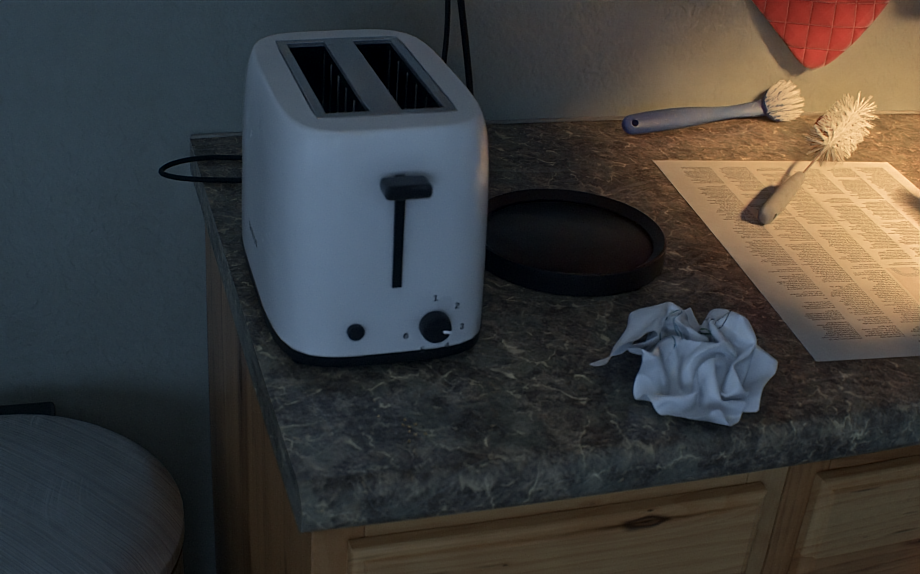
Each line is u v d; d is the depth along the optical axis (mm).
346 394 951
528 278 1108
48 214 1363
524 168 1352
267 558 1152
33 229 1366
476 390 968
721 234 1241
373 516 866
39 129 1314
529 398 963
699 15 1472
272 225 957
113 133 1341
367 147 898
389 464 878
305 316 950
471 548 915
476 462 887
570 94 1475
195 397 1527
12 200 1343
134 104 1332
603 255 1147
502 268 1120
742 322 970
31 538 1164
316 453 883
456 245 948
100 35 1286
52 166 1338
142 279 1433
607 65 1470
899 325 1103
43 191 1348
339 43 1064
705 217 1274
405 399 950
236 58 1341
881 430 974
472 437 913
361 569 898
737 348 976
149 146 1360
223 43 1329
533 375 992
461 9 1267
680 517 961
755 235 1245
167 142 1364
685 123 1482
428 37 1392
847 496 1005
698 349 962
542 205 1233
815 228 1272
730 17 1485
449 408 944
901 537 1053
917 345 1073
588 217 1216
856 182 1391
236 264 1119
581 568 954
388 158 903
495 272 1128
